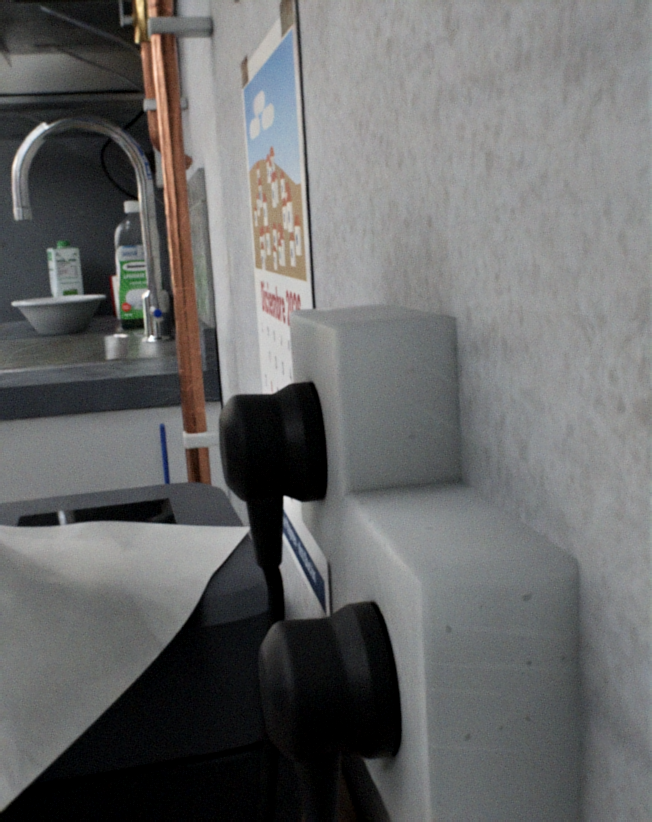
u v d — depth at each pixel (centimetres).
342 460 29.2
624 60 18.1
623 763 20.8
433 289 31.0
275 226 61.7
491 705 22.3
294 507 64.7
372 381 28.8
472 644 22.0
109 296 241.5
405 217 33.3
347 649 24.7
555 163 21.4
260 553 33.1
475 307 27.3
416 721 22.7
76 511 51.5
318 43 44.8
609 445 20.1
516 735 22.6
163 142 91.3
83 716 34.7
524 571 21.9
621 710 20.7
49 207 235.4
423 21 29.5
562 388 22.1
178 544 44.2
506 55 23.5
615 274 19.2
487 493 27.7
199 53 106.8
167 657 38.9
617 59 18.4
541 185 22.2
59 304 182.6
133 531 46.4
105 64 179.2
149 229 152.8
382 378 28.9
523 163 23.1
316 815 26.1
